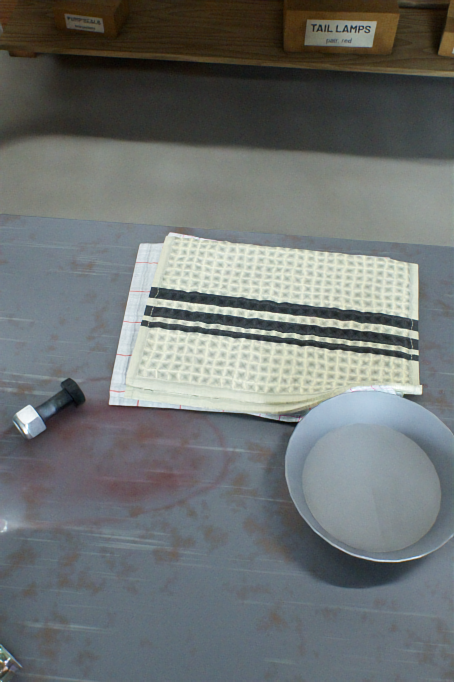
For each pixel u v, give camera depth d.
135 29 2.001
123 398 0.551
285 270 0.617
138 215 1.876
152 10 2.059
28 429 0.516
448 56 1.928
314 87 2.205
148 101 2.160
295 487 0.490
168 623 0.456
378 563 0.480
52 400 0.530
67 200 1.908
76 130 2.079
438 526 0.482
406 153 2.025
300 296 0.601
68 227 0.662
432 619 0.459
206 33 1.991
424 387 0.561
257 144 2.045
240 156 2.015
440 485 0.507
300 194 1.925
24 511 0.500
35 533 0.491
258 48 1.949
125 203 1.902
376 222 1.864
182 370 0.556
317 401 0.526
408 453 0.524
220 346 0.570
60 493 0.508
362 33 1.884
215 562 0.480
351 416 0.532
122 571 0.476
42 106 2.144
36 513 0.499
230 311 0.591
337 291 0.604
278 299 0.599
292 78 2.232
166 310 0.591
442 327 0.596
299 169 1.984
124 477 0.515
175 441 0.533
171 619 0.458
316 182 1.953
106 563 0.479
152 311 0.591
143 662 0.443
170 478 0.515
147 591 0.468
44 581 0.472
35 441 0.532
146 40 1.969
